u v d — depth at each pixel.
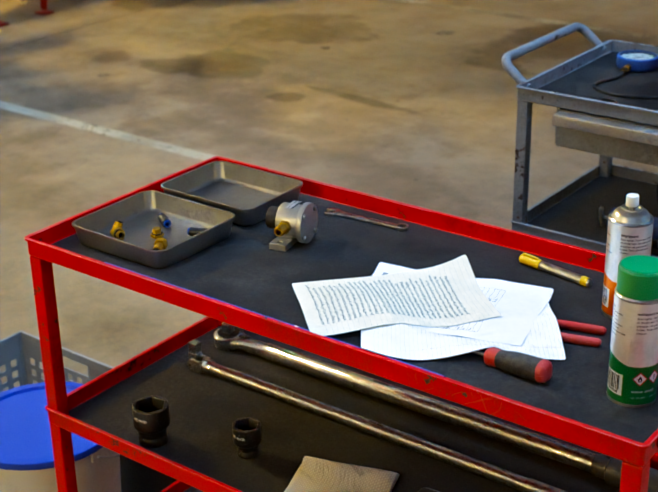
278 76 6.355
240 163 2.576
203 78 6.345
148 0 7.901
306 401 2.405
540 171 5.085
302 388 2.490
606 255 1.974
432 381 1.791
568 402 1.767
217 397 2.465
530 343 1.907
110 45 6.946
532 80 3.073
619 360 1.735
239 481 2.206
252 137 5.520
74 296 4.125
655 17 7.296
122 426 2.375
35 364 3.440
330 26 7.243
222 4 7.773
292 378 2.526
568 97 2.947
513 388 1.804
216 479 2.213
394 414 2.397
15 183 5.062
